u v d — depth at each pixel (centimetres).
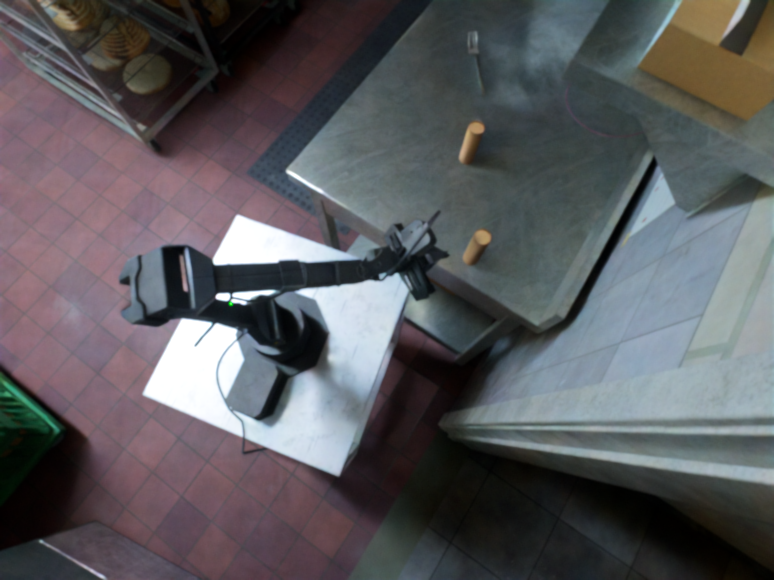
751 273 38.6
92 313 182.9
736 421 28.7
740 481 32.4
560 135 104.4
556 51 112.7
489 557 154.7
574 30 115.1
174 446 166.3
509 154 102.7
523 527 157.8
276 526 157.7
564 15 116.7
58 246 192.6
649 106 42.2
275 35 231.7
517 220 97.2
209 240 193.7
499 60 111.7
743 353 33.4
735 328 36.1
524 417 70.8
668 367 42.1
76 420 169.2
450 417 148.1
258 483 162.3
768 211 42.0
